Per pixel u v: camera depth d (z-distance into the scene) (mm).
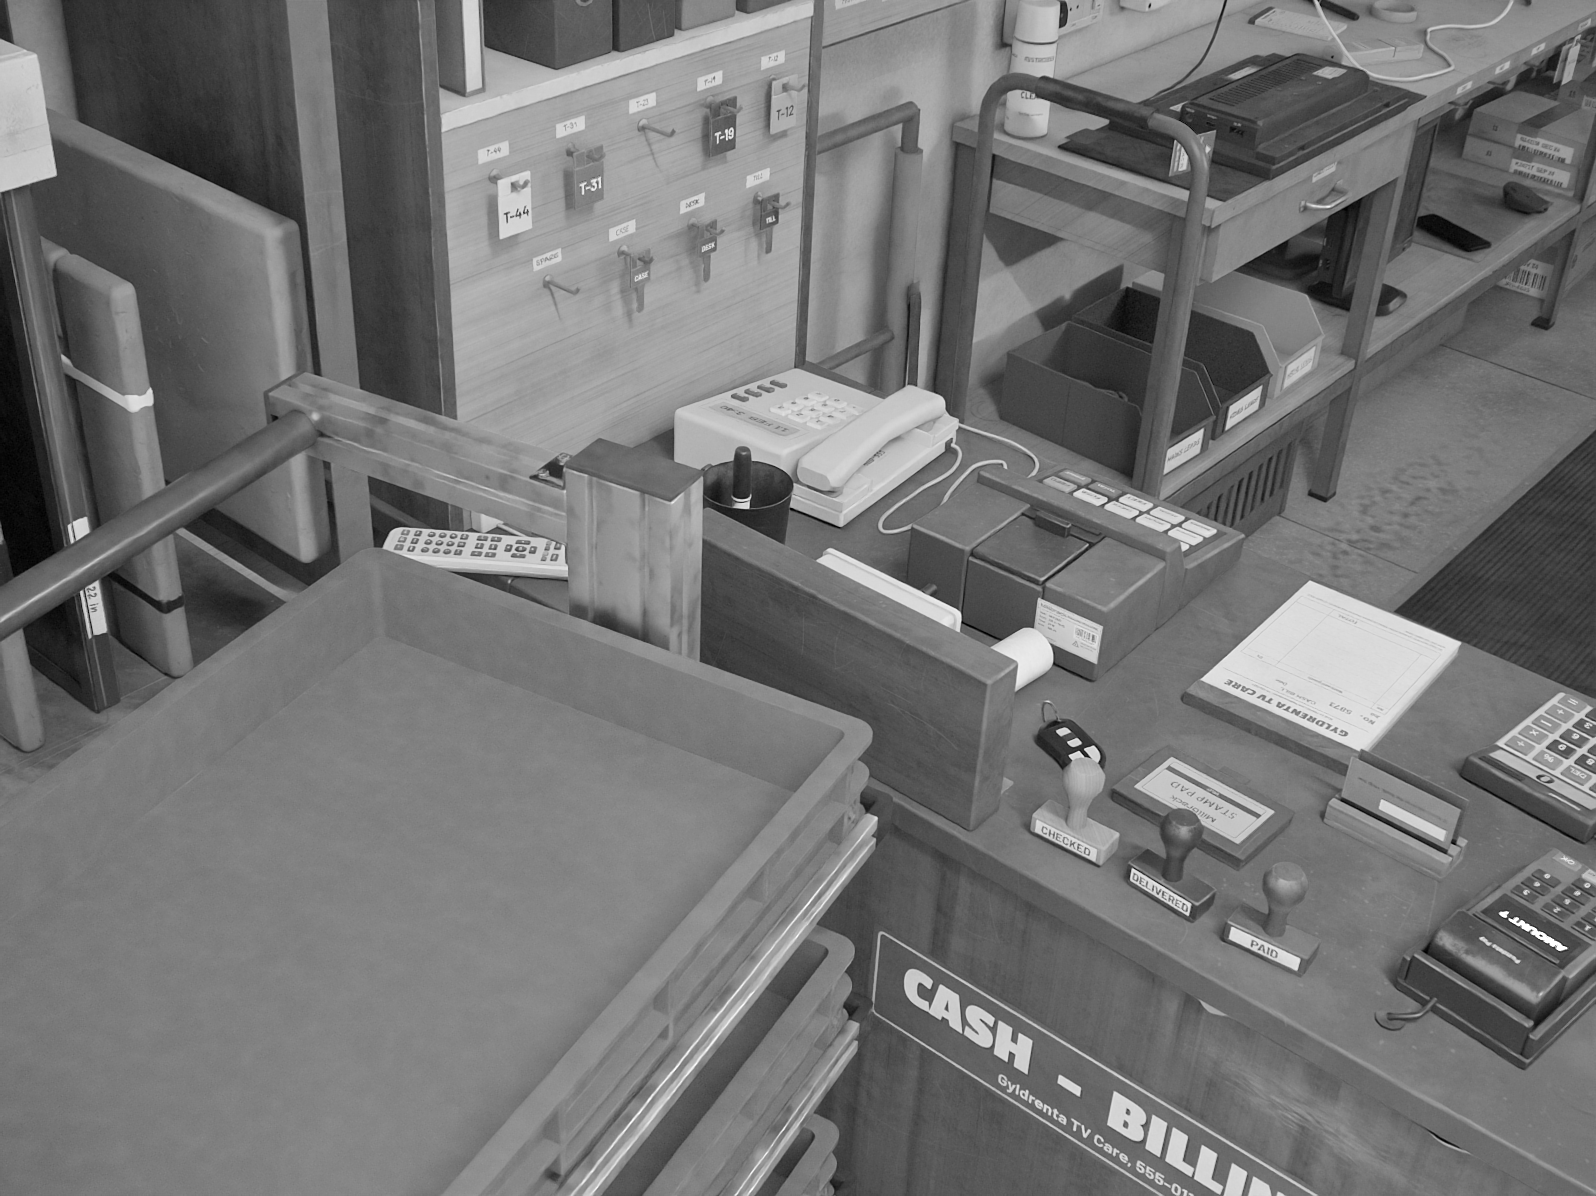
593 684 1300
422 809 1226
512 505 1292
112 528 1214
